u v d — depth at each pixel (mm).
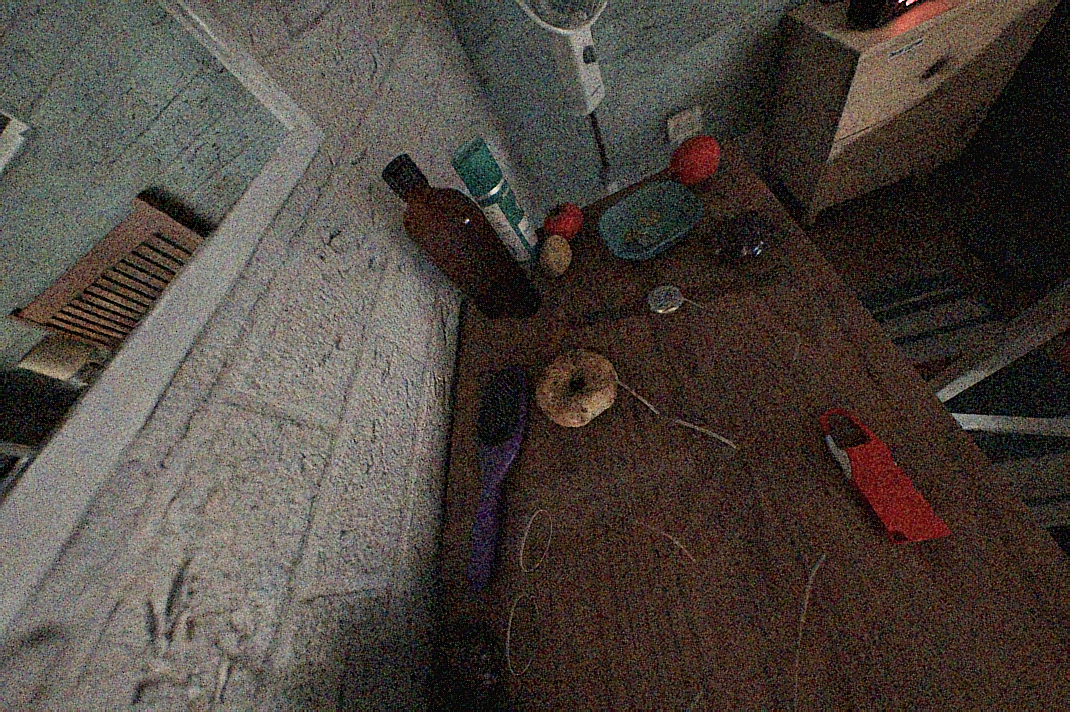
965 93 839
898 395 227
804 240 311
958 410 795
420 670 280
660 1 905
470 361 434
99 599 148
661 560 241
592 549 264
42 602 134
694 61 1024
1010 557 175
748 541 225
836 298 274
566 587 259
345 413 286
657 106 1119
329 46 401
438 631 286
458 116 759
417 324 407
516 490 318
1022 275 837
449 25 894
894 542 191
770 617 203
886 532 196
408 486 326
